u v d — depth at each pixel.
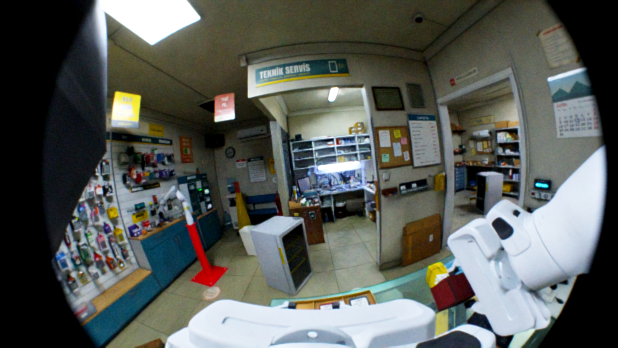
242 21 0.881
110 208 0.853
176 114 2.150
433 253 1.732
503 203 0.128
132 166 1.261
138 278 0.911
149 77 0.983
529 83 0.463
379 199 1.674
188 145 2.761
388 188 1.671
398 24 1.069
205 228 2.609
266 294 1.521
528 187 0.621
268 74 1.473
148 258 1.138
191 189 2.666
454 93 1.297
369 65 1.546
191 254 2.003
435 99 1.638
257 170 3.976
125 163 1.151
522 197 0.673
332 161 4.047
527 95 0.511
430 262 1.616
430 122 1.643
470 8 0.600
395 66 1.566
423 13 0.850
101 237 0.674
